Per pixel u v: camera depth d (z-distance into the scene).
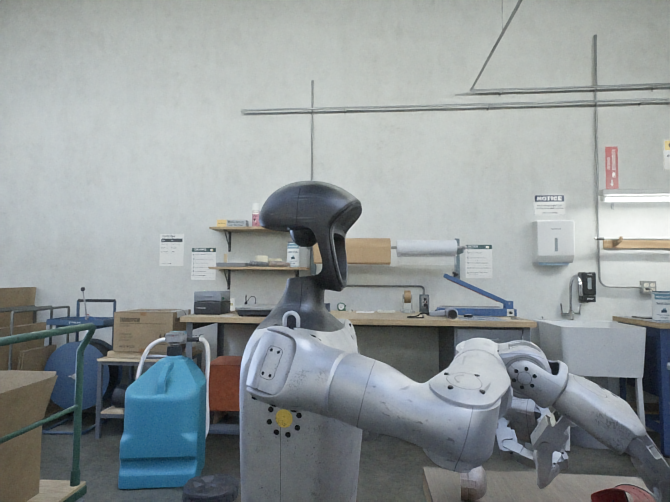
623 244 3.877
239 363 3.506
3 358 3.667
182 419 2.721
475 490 0.692
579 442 3.425
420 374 3.970
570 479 0.794
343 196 0.615
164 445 2.703
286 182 4.148
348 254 3.756
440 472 0.815
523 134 3.999
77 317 4.042
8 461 1.980
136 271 4.220
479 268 3.973
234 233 4.164
